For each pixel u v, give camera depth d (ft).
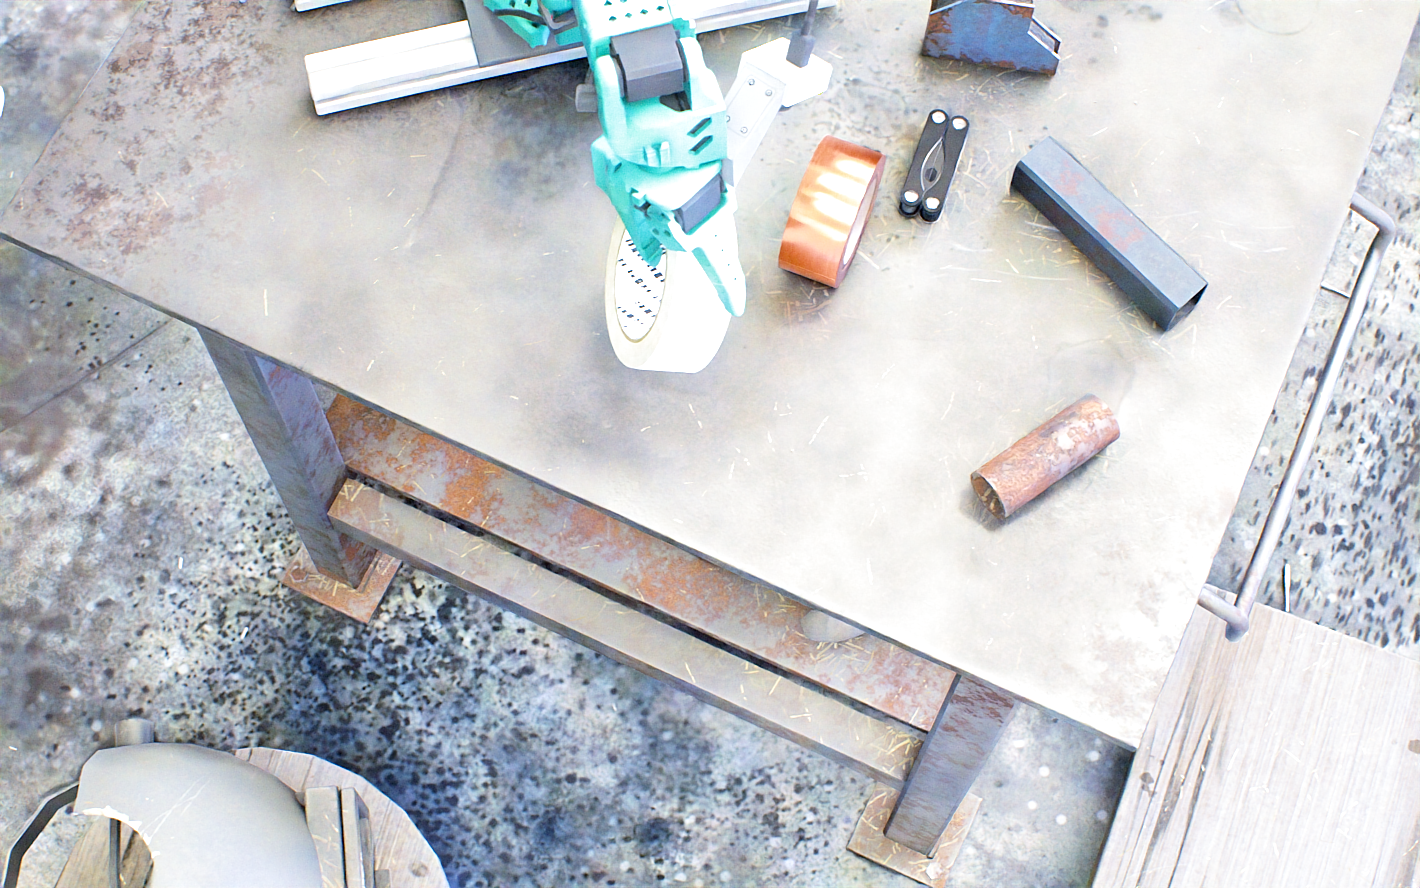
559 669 6.710
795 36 3.546
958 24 4.373
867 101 4.467
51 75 7.522
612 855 6.488
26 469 6.945
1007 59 4.467
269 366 5.194
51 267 7.228
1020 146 4.430
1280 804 6.147
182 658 6.707
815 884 6.460
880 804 6.530
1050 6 4.565
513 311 4.274
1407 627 6.783
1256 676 6.294
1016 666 4.006
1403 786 6.167
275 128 4.431
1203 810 6.140
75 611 6.761
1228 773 6.182
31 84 7.508
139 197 4.367
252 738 6.612
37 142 7.416
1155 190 4.395
